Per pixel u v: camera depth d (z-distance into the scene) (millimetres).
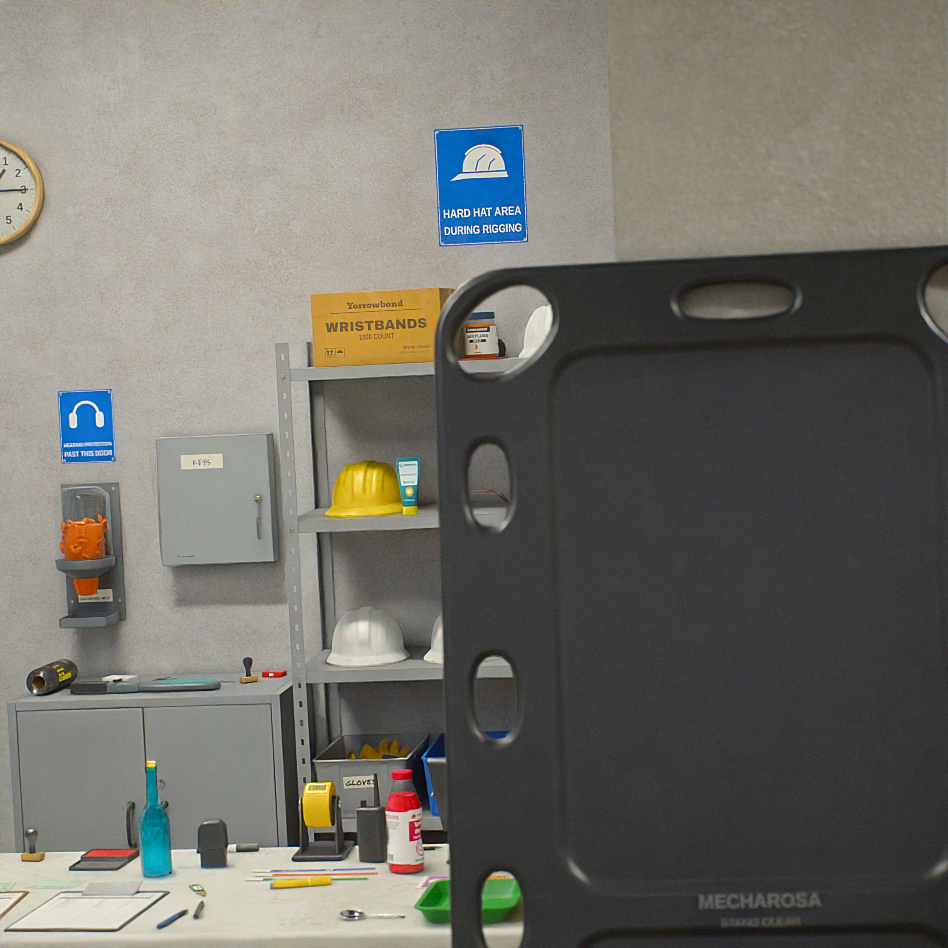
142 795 6420
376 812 4957
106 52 6762
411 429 6724
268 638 6812
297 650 6328
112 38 6758
